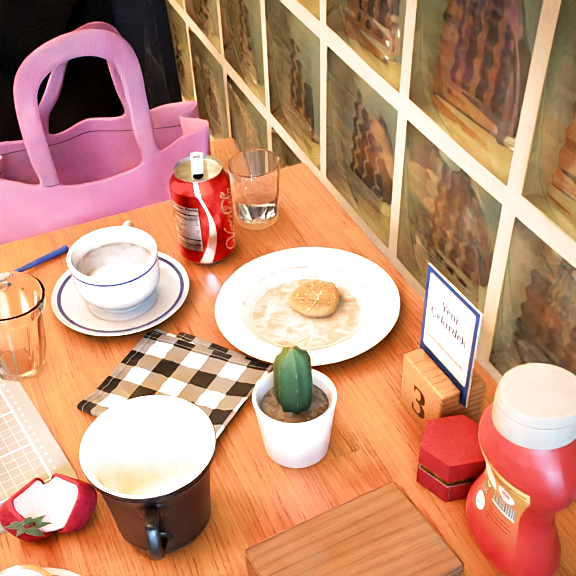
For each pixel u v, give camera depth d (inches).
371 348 34.07
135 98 42.32
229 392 32.75
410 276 40.57
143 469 29.09
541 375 22.55
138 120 42.91
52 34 51.63
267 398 29.66
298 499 29.18
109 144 48.49
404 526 26.12
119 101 54.93
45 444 31.79
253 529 28.48
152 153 44.06
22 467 31.11
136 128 43.03
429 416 29.97
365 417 31.53
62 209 44.62
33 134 41.44
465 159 33.04
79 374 34.45
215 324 35.89
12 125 54.64
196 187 35.86
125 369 34.29
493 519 25.33
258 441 31.15
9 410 33.20
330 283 35.92
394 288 35.39
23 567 25.34
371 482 29.43
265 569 25.45
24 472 30.93
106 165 49.44
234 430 31.62
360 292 35.95
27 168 48.01
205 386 33.12
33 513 28.39
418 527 26.05
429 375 29.37
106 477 27.44
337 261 37.05
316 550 25.77
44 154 42.24
